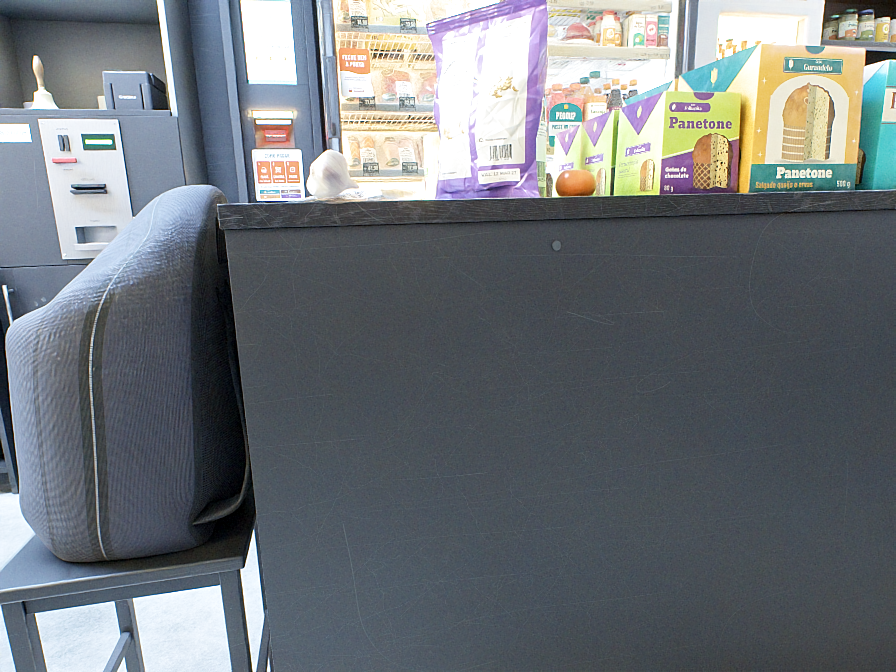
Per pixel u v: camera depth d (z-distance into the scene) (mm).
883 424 818
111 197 1776
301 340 614
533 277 656
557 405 698
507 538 722
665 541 777
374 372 639
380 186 2509
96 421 623
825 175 721
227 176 2205
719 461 768
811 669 891
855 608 884
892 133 741
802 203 708
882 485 842
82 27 1991
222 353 705
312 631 689
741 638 845
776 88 682
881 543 867
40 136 1706
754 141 687
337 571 680
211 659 1110
